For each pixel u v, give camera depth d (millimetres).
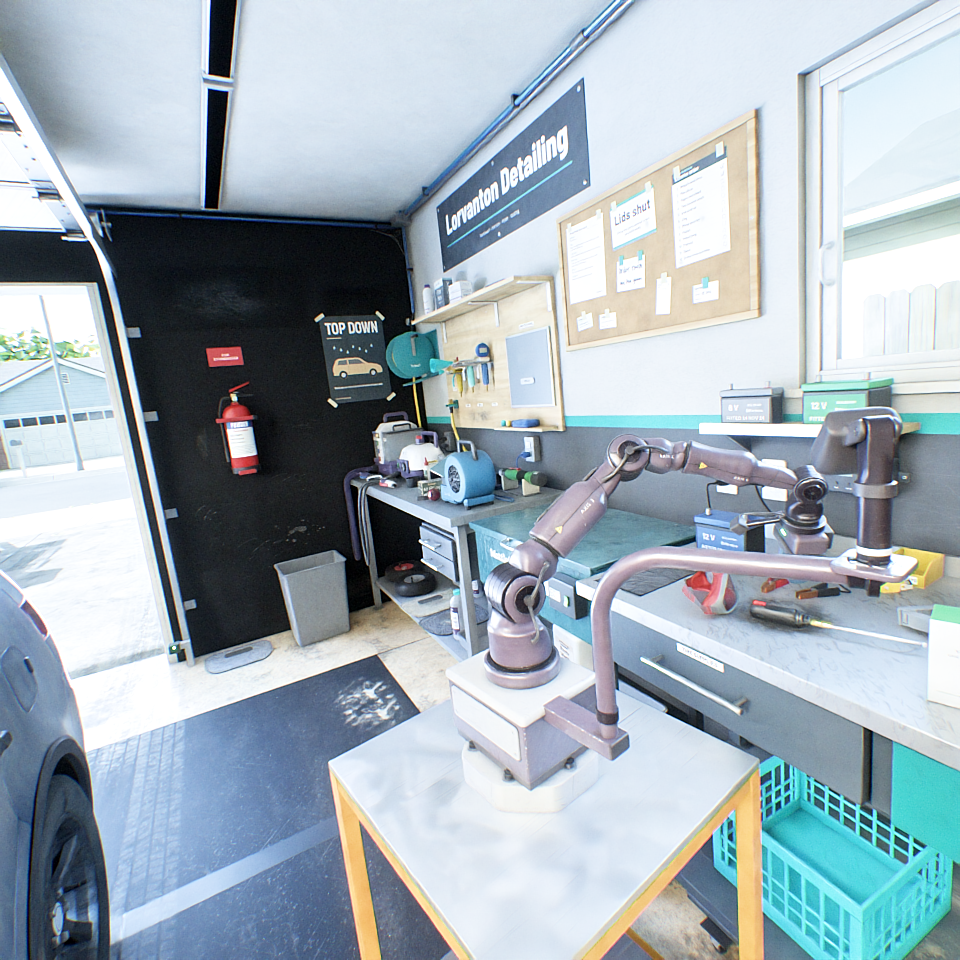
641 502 1965
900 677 819
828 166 1271
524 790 809
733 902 1180
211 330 2999
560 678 856
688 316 1632
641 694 1856
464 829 796
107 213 2704
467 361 2668
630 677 2195
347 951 1354
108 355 2783
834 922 1110
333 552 3394
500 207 2445
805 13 1225
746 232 1425
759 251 1408
